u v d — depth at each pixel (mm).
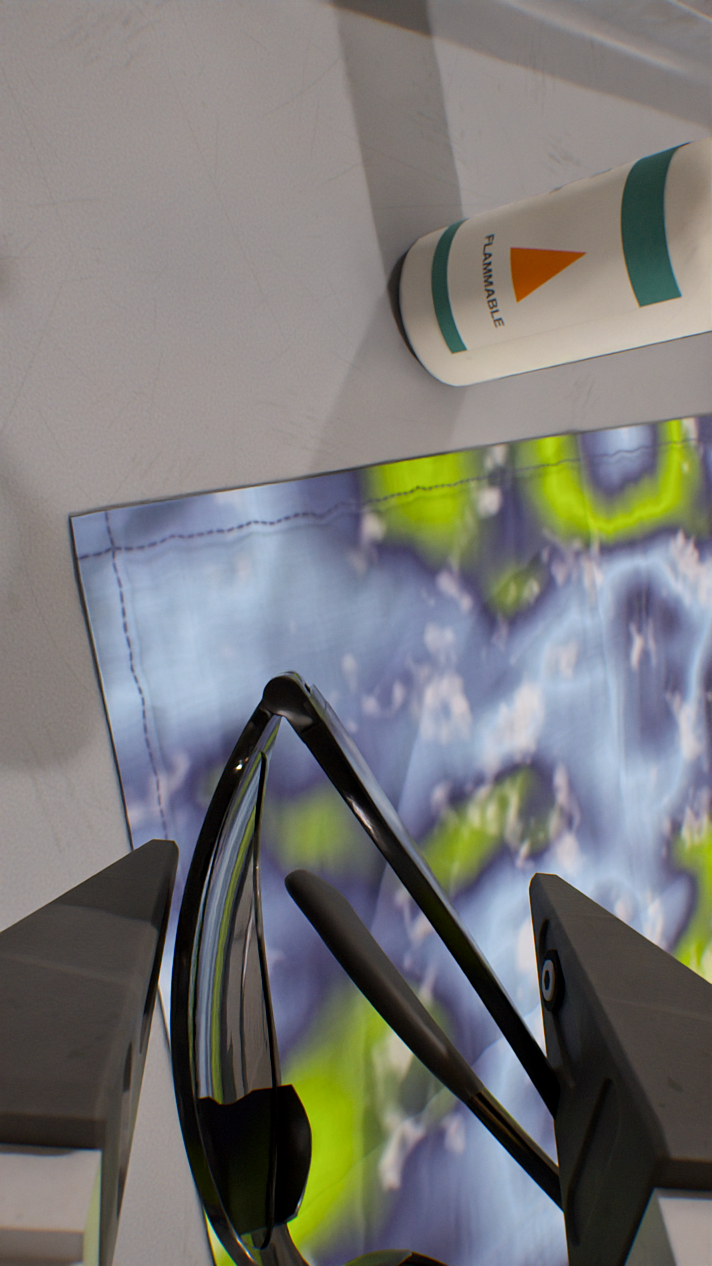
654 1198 103
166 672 228
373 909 276
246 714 245
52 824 208
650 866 389
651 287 244
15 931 127
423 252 284
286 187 260
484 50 324
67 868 210
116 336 222
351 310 276
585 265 250
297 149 263
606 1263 114
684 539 417
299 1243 253
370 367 281
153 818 225
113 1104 104
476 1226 305
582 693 356
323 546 265
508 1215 317
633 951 141
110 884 142
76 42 216
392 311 289
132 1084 122
